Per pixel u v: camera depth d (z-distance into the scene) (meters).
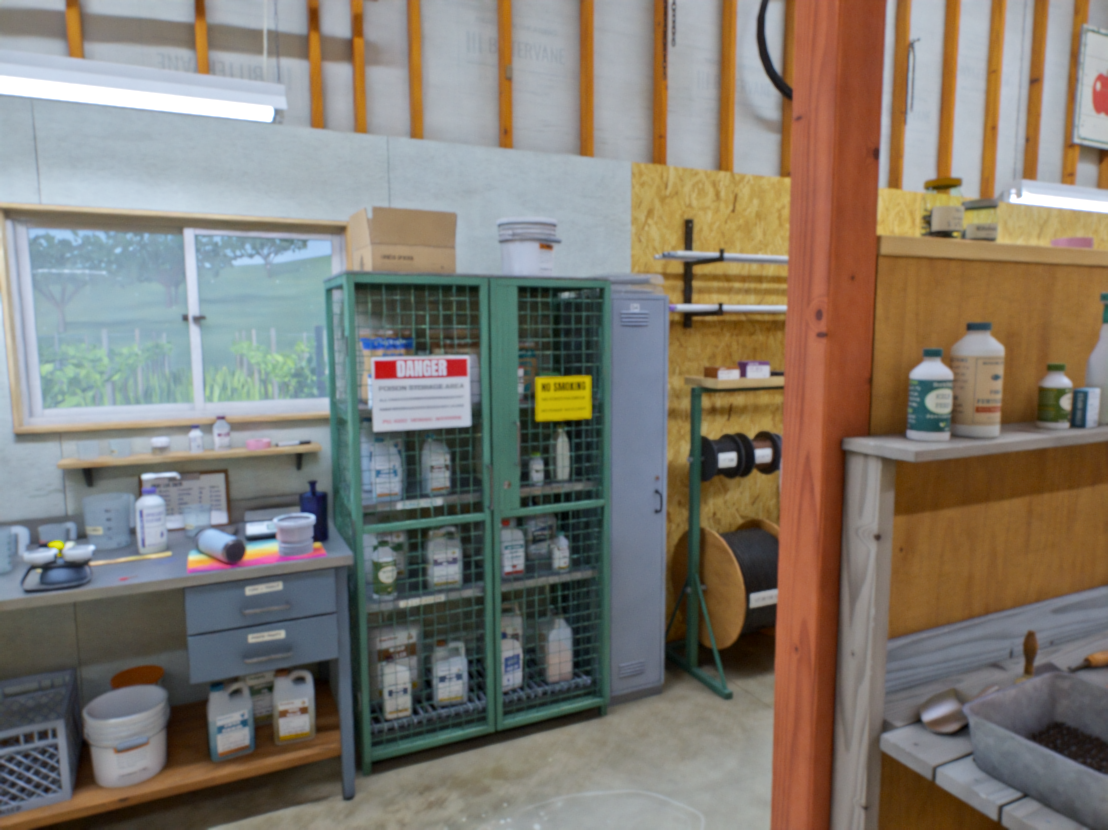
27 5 2.575
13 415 2.608
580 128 3.485
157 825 2.496
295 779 2.748
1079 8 4.852
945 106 4.433
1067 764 1.124
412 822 2.504
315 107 2.928
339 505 3.037
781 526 1.533
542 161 3.339
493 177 3.250
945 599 1.612
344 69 3.030
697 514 3.476
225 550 2.361
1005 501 1.663
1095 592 1.806
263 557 2.475
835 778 1.501
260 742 2.634
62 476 2.689
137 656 2.855
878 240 1.418
